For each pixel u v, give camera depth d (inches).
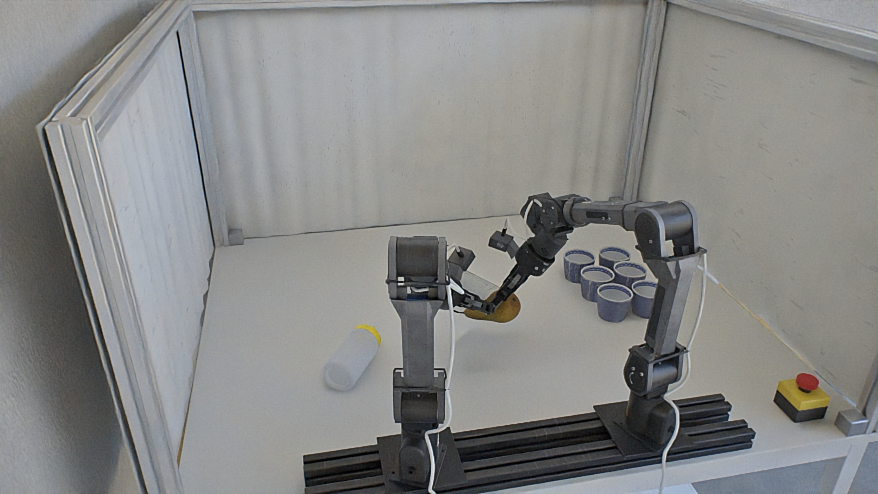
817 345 58.16
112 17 59.85
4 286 35.75
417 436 44.12
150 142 50.79
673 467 48.62
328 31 71.20
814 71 55.56
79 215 31.20
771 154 61.32
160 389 46.80
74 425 43.57
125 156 43.03
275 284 70.73
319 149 76.89
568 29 76.50
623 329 63.76
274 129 74.63
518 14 74.55
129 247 42.39
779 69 59.36
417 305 38.14
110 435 50.19
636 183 85.75
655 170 81.93
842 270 54.59
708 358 59.87
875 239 50.95
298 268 73.72
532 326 64.14
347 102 75.08
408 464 44.16
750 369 58.53
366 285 70.63
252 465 48.57
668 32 76.41
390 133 77.99
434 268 37.98
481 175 82.51
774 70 60.02
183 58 67.72
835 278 55.46
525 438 49.00
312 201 79.69
